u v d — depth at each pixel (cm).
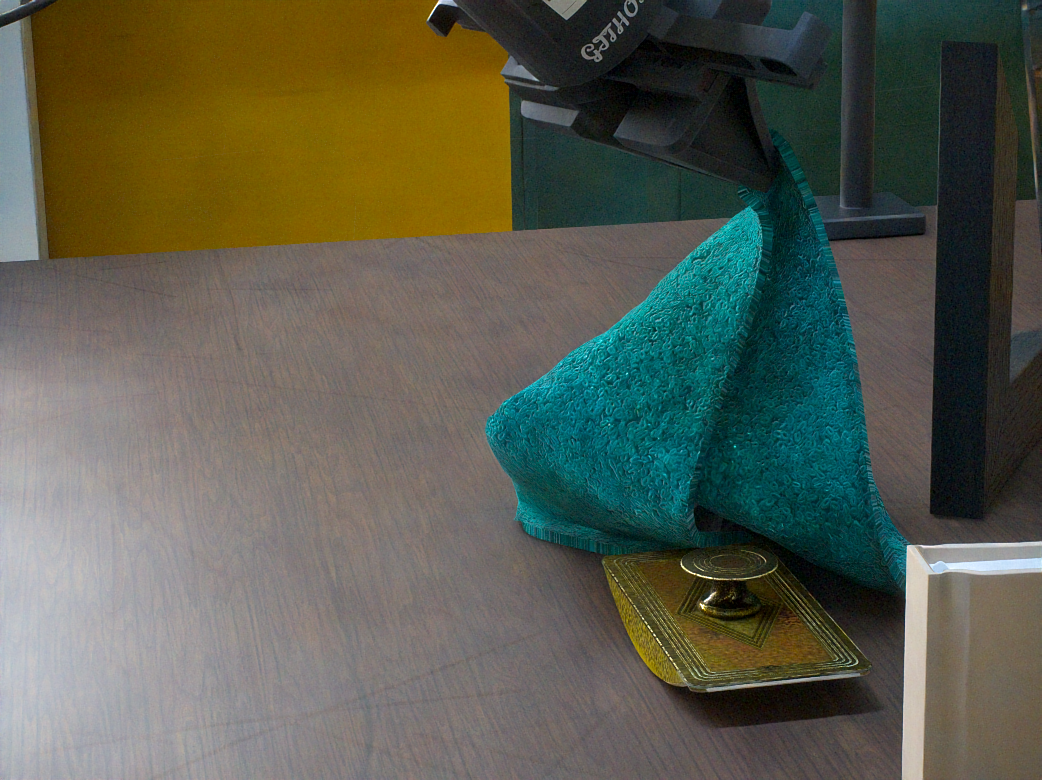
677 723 76.3
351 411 108.1
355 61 205.6
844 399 83.7
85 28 200.9
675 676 76.8
